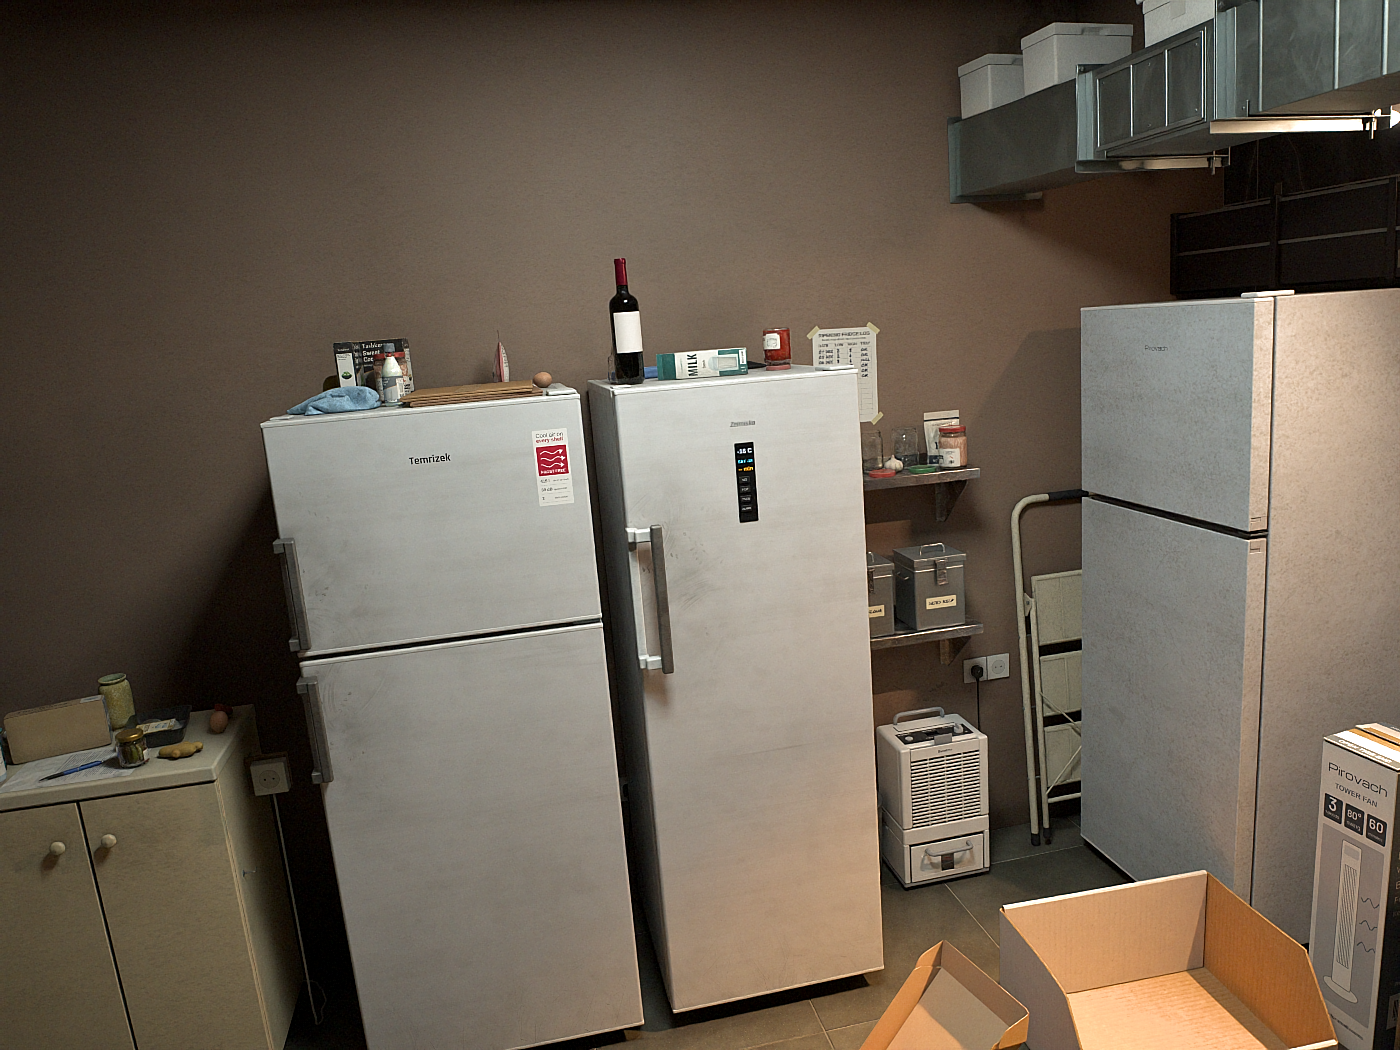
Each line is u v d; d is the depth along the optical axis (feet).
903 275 10.195
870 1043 7.610
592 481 9.896
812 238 9.928
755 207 9.754
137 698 9.340
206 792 7.510
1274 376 7.762
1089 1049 8.020
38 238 8.485
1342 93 5.901
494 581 7.561
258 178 8.776
